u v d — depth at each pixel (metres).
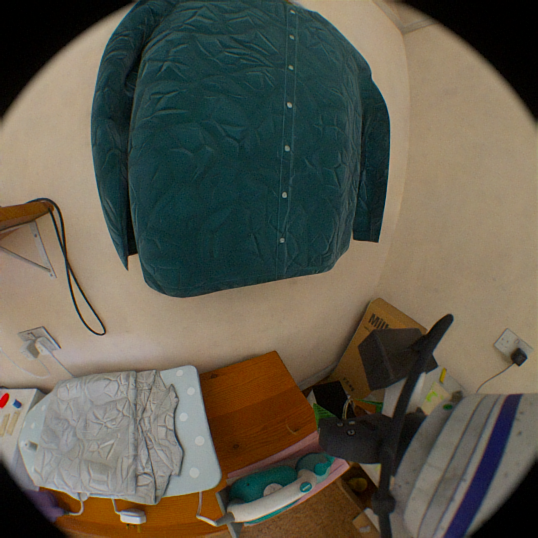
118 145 0.093
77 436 0.104
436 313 0.453
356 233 0.385
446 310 0.408
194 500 0.140
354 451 0.076
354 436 0.084
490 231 0.198
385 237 0.566
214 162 0.157
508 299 0.165
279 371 0.473
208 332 0.406
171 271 0.188
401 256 0.578
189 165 0.140
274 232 0.254
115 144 0.089
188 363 0.432
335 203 0.258
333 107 0.154
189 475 0.147
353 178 0.281
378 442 0.070
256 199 0.213
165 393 0.271
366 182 0.311
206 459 0.180
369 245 0.535
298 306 0.517
